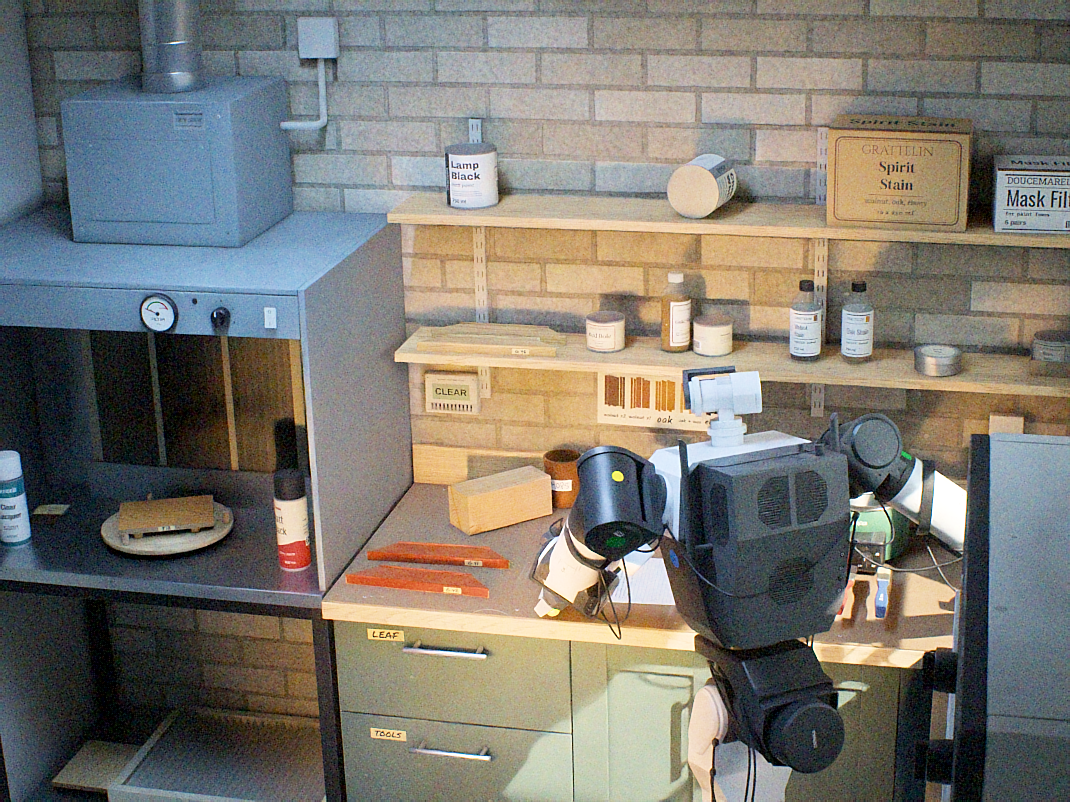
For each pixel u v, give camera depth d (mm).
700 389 2867
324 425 3520
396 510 3956
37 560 3744
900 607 3447
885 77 3586
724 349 3729
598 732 3542
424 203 3781
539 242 3870
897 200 3474
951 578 3561
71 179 3706
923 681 1654
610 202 3749
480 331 3866
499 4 3717
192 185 3645
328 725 3695
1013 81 3530
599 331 3756
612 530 2733
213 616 4381
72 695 4374
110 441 4038
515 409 4013
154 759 4141
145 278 3473
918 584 3540
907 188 3461
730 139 3701
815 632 2819
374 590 3577
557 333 3840
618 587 3562
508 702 3566
